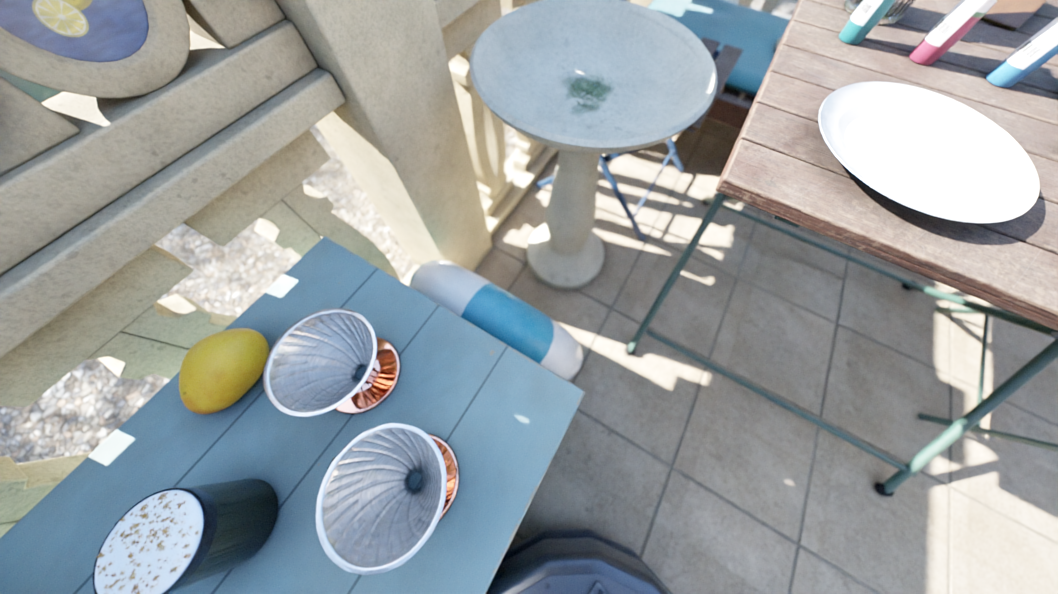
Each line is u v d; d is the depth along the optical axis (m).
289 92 0.429
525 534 0.787
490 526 0.363
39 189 0.298
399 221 0.829
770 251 1.165
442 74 0.586
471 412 0.416
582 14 0.648
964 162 0.336
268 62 0.402
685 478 0.845
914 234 0.301
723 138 1.425
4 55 0.262
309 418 0.409
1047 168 0.343
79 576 0.338
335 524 0.295
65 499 0.368
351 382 0.413
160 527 0.277
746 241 1.182
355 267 0.507
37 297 0.313
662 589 0.562
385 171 0.626
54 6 0.273
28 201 0.296
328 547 0.281
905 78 0.411
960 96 0.399
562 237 0.918
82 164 0.313
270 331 0.459
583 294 1.079
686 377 0.960
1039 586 0.759
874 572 0.766
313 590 0.336
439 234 0.817
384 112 0.518
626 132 0.539
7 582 0.335
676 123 0.483
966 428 0.732
